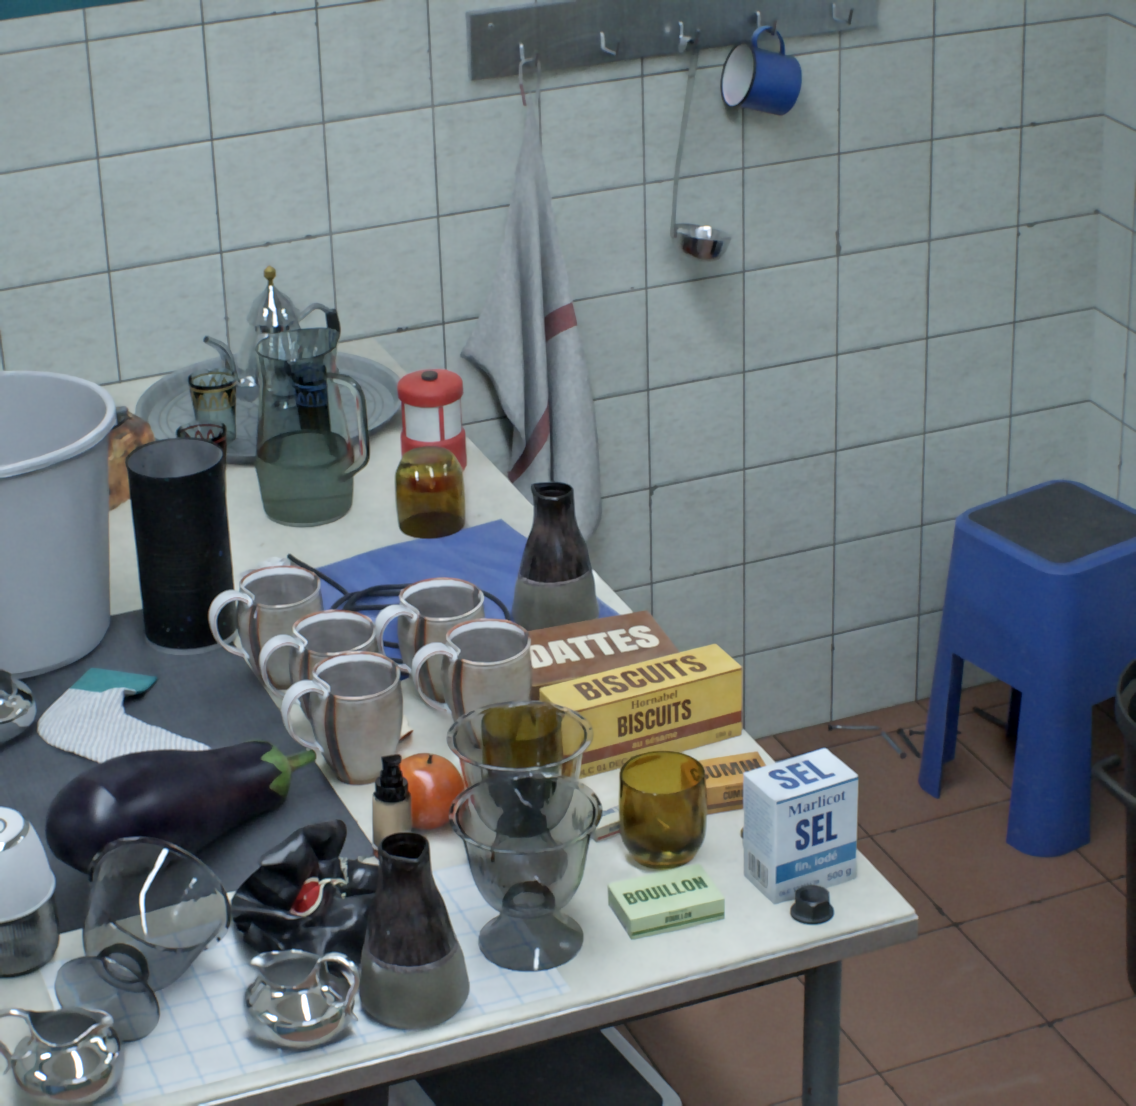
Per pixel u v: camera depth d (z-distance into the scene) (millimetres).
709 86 3616
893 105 3737
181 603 2748
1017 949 3565
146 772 2333
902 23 3690
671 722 2551
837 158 3737
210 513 2722
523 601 2777
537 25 3467
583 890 2361
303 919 2266
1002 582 3698
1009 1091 3289
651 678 2547
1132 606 3702
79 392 2811
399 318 3578
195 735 2624
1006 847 3793
